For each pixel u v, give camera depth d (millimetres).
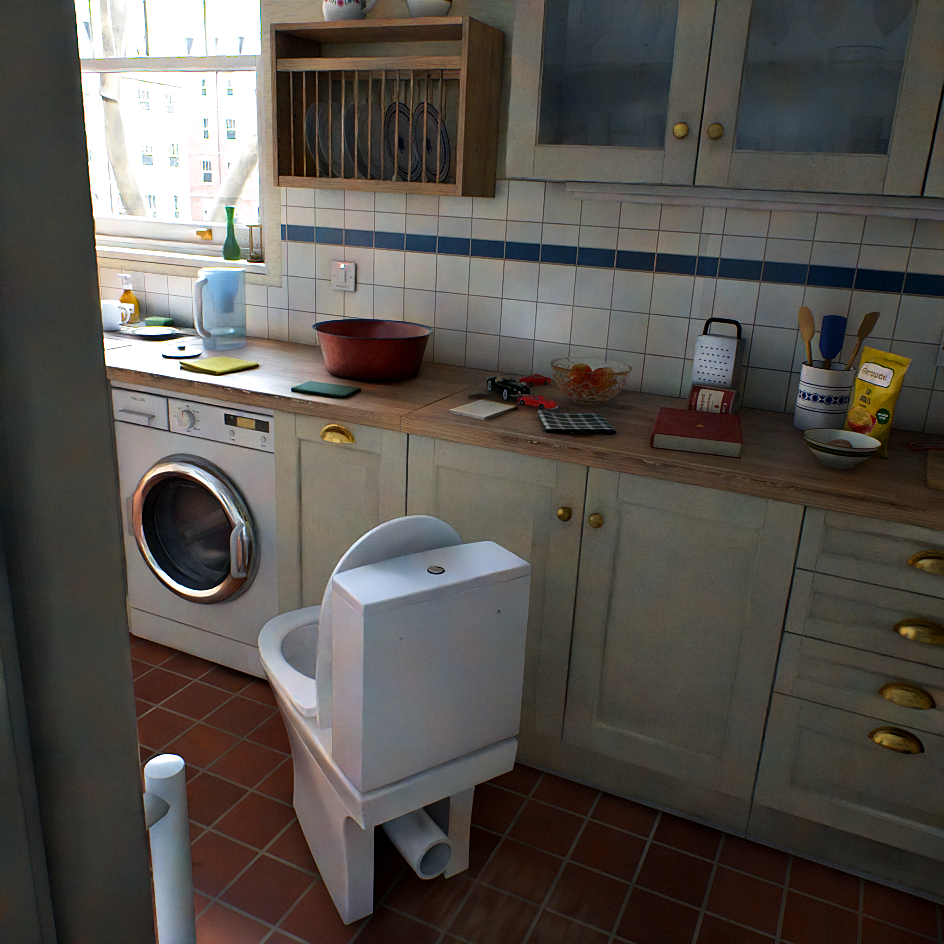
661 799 2077
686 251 2204
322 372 2398
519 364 2488
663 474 1749
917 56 1626
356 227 2600
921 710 1693
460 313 2526
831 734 1784
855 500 1602
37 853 370
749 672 1825
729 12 1742
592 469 1857
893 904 1836
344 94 2280
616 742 2014
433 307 2559
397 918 1736
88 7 3048
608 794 2131
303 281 2734
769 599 1764
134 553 2613
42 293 311
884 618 1676
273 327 2833
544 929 1729
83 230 322
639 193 1954
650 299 2276
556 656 2022
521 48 1940
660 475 1753
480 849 1931
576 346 2399
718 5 1748
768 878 1890
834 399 1982
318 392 2133
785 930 1756
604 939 1712
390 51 2414
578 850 1943
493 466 1960
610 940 1711
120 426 2494
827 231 2052
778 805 1877
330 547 2233
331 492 2184
